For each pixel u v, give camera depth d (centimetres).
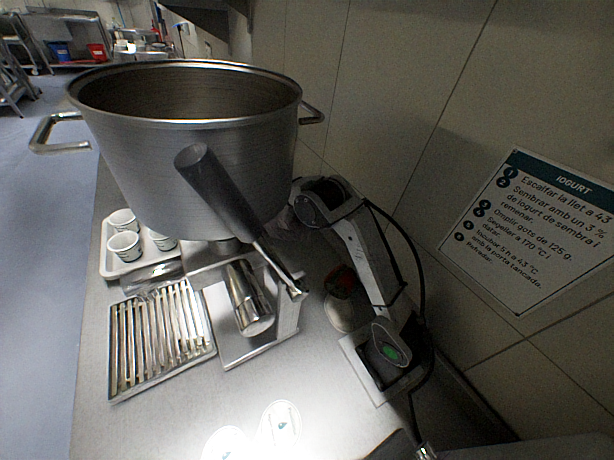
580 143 26.1
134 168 21.2
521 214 32.0
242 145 21.3
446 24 34.2
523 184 31.0
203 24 103.9
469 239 39.0
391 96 45.3
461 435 44.0
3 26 417.4
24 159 243.0
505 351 39.3
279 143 24.6
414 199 46.9
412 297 54.5
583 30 24.0
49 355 121.6
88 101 24.0
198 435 40.6
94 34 474.5
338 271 60.6
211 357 49.5
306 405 45.1
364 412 45.1
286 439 41.3
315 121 31.4
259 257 44.5
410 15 38.3
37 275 152.6
